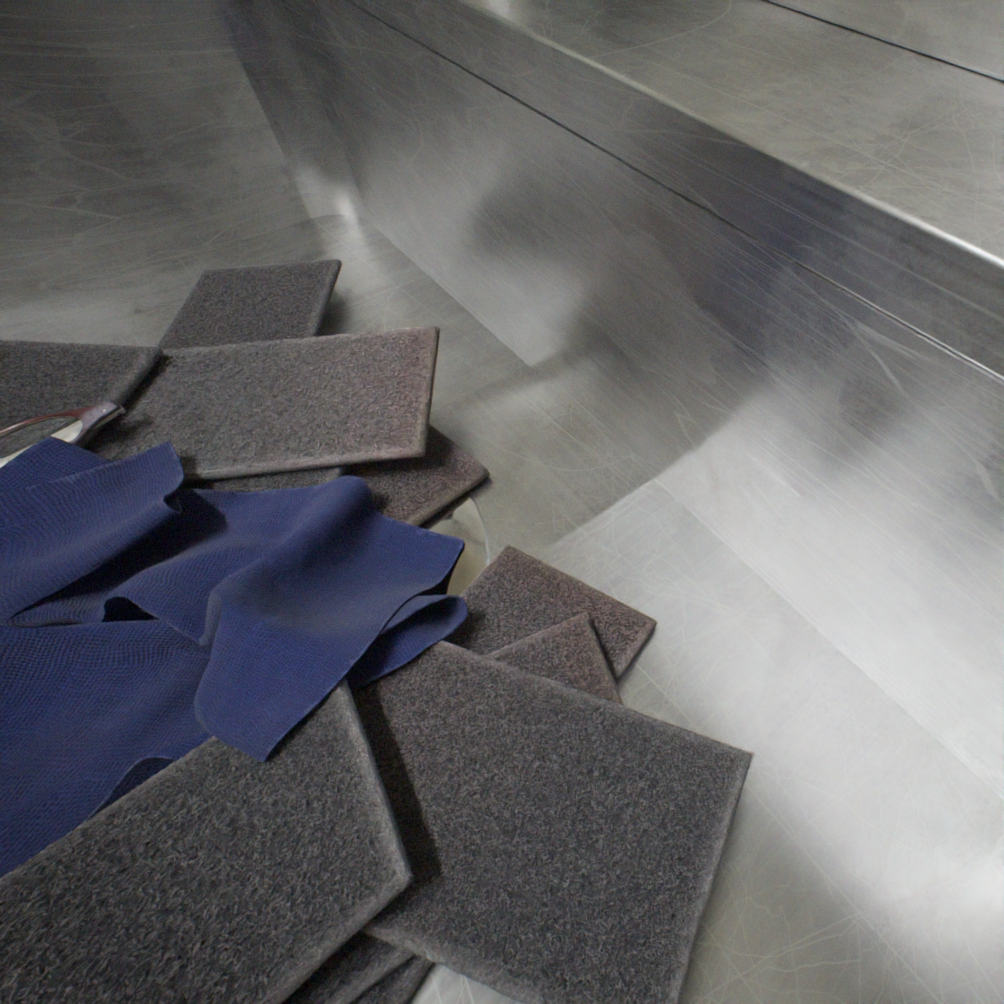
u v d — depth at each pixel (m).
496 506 0.349
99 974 0.211
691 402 0.296
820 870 0.245
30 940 0.219
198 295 0.434
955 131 0.207
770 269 0.218
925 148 0.199
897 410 0.206
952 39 0.241
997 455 0.186
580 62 0.241
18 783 0.258
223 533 0.309
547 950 0.210
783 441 0.258
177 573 0.284
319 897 0.207
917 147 0.199
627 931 0.212
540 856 0.225
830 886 0.242
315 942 0.202
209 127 0.463
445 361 0.424
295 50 0.456
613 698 0.269
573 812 0.235
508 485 0.359
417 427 0.343
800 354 0.227
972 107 0.221
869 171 0.188
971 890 0.243
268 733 0.231
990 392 0.178
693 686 0.289
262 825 0.220
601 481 0.363
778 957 0.228
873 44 0.259
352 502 0.316
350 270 0.486
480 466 0.357
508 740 0.249
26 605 0.277
